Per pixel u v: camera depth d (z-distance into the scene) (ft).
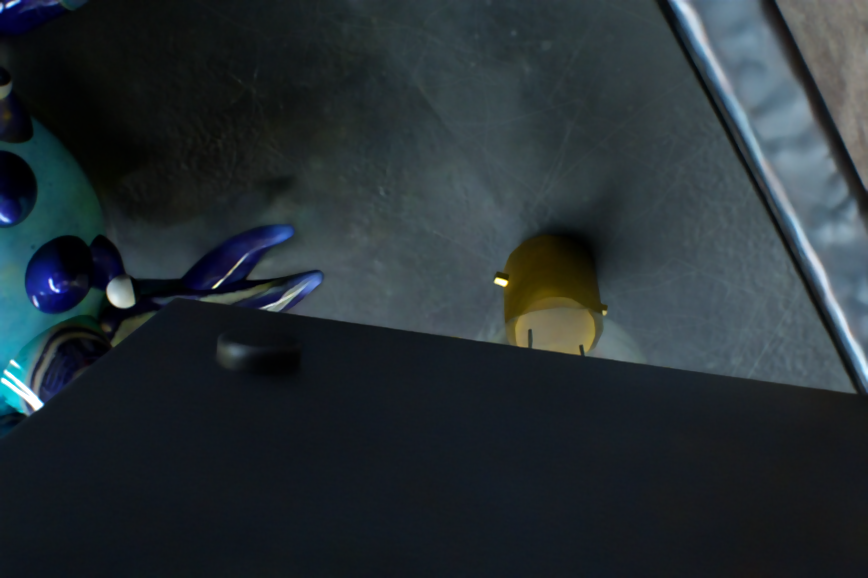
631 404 0.313
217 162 0.673
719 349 0.714
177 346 0.312
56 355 0.589
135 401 0.268
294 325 0.345
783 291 0.696
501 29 0.634
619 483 0.257
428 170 0.671
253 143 0.667
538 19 0.631
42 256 0.572
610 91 0.647
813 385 0.723
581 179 0.670
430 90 0.650
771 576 0.220
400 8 0.631
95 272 0.600
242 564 0.200
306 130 0.663
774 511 0.251
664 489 0.257
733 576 0.218
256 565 0.200
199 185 0.679
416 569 0.206
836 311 0.636
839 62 3.485
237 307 0.356
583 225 0.682
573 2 0.626
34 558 0.191
